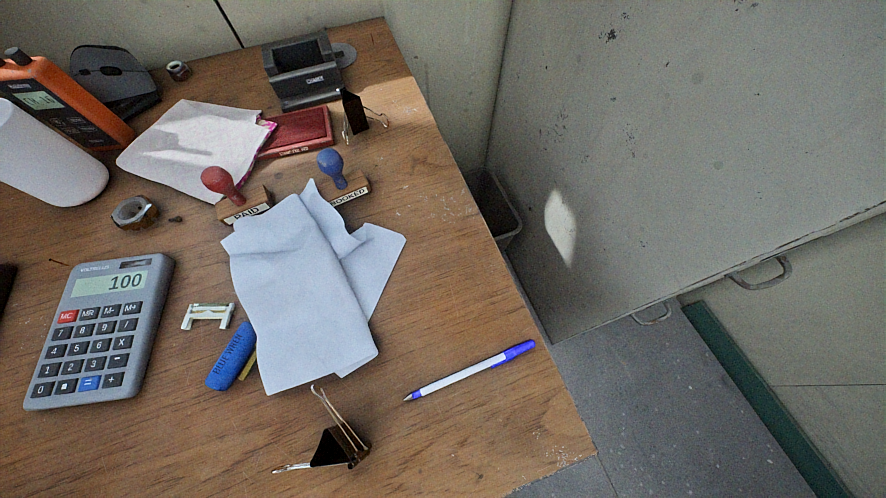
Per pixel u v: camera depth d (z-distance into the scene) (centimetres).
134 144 40.9
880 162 23.6
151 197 39.3
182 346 30.7
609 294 61.6
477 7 61.0
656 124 40.3
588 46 47.0
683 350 97.1
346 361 27.9
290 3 50.5
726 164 33.9
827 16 23.8
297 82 44.1
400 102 45.6
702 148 35.8
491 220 105.0
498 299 31.7
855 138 24.4
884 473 66.3
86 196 38.0
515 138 78.8
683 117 36.7
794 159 28.3
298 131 41.8
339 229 33.0
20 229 37.8
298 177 39.9
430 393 28.0
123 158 40.0
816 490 79.6
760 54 28.3
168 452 26.7
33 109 36.3
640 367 95.4
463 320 30.9
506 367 28.8
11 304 33.4
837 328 66.2
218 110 45.3
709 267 39.5
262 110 45.9
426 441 26.4
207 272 34.3
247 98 47.2
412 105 45.2
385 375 28.8
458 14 60.9
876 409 64.3
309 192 36.1
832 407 71.6
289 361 27.5
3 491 25.8
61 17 43.2
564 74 54.0
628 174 47.4
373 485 25.1
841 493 74.3
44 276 34.8
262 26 51.9
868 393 64.7
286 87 44.2
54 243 36.7
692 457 84.7
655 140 41.2
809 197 28.2
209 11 47.9
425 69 68.8
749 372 86.9
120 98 44.7
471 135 92.3
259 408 28.0
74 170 36.1
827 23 24.0
